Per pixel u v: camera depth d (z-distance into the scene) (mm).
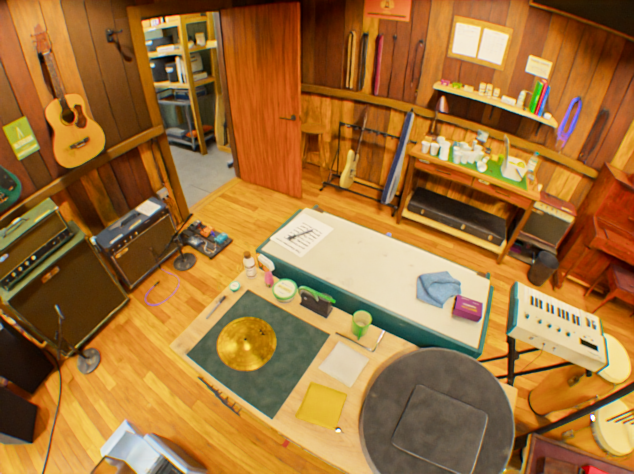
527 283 2355
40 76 1178
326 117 3289
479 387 867
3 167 1147
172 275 2378
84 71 1430
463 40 1994
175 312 2101
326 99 3132
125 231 1987
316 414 930
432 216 2747
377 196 3316
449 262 1521
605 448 726
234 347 1106
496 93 2037
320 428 895
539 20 1538
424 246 2709
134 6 1469
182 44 2921
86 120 1490
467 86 2181
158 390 1631
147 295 2203
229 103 2868
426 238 2795
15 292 1189
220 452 1388
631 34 1129
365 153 3326
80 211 1836
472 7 1773
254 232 2813
